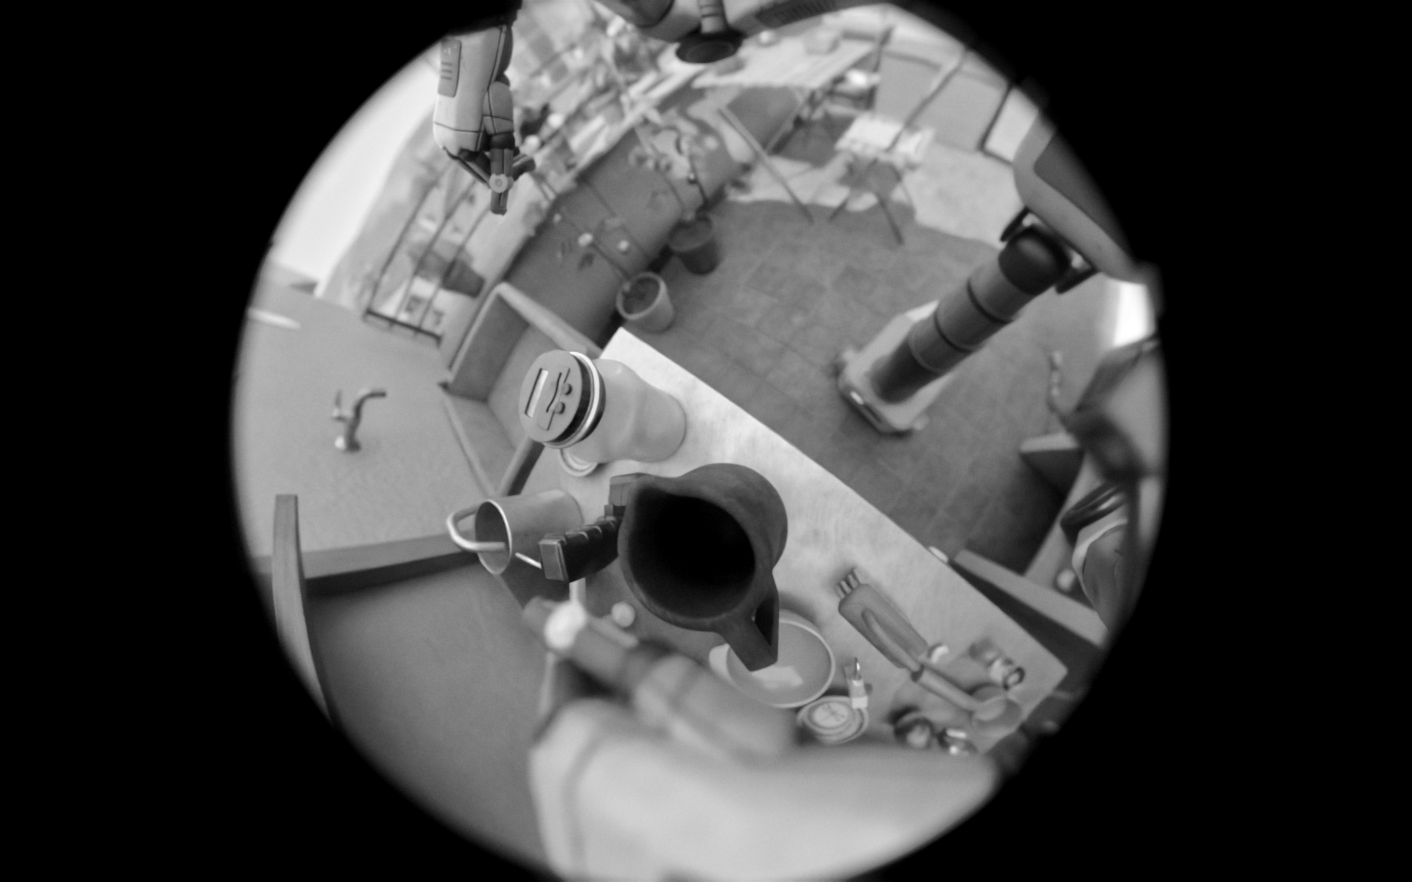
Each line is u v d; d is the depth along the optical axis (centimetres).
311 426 25.2
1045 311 72.6
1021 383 77.4
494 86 8.4
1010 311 27.3
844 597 23.0
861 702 19.1
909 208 94.7
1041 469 68.8
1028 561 67.9
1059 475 60.9
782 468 30.8
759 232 126.7
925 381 57.9
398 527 30.1
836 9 9.2
